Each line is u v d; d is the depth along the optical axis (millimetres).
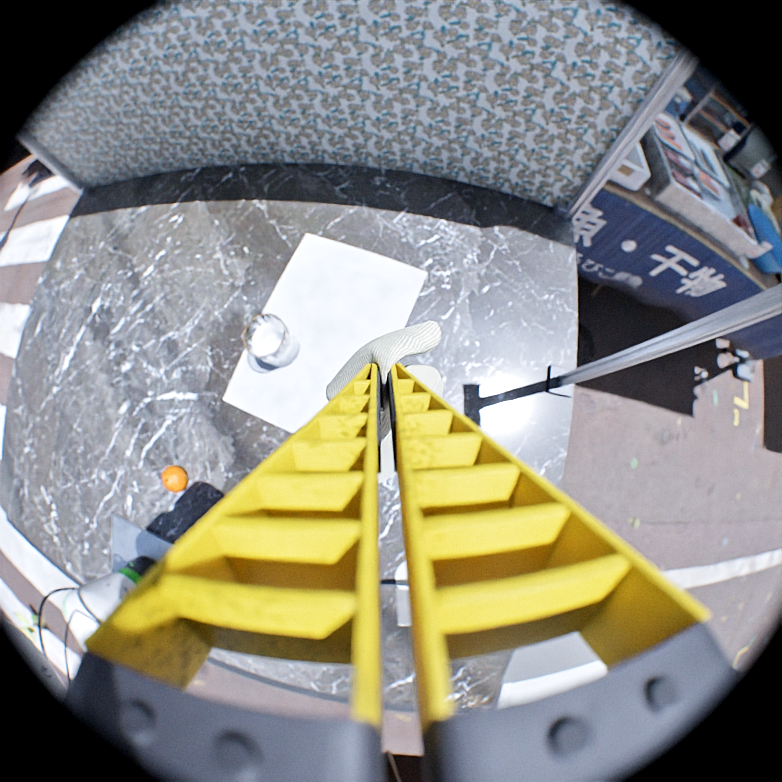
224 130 572
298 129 581
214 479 586
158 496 577
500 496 60
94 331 631
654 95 266
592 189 556
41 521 549
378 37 335
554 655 633
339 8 274
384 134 581
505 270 654
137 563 506
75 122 403
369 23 306
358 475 58
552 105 402
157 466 586
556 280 653
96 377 613
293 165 697
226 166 701
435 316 636
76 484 572
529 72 348
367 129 571
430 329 136
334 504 59
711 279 867
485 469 58
